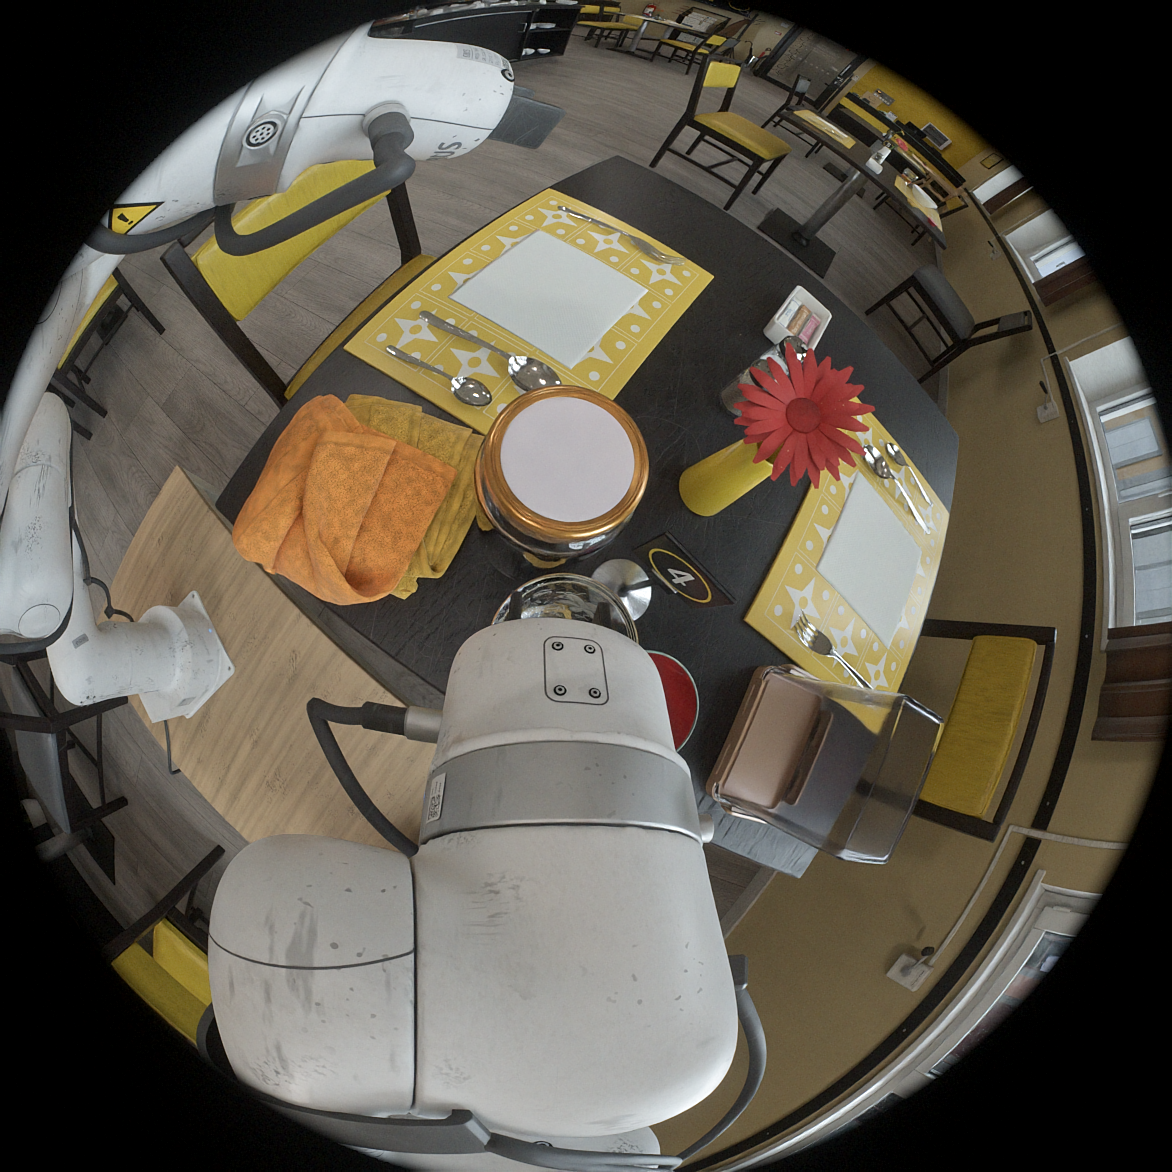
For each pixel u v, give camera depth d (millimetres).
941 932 503
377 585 334
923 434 547
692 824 97
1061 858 303
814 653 450
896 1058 256
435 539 359
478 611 388
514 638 138
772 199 1583
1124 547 486
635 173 484
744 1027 78
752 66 2097
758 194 1562
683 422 445
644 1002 54
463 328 401
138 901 672
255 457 351
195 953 441
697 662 425
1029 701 667
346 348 374
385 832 126
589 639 140
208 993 398
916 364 1648
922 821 810
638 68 1697
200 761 416
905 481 514
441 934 56
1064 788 416
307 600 1026
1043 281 664
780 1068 494
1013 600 868
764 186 1594
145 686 296
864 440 500
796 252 1512
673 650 421
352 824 460
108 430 847
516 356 409
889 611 481
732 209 1486
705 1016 54
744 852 421
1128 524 466
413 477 347
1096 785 308
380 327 383
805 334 474
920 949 518
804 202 1660
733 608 438
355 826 461
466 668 135
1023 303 976
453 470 359
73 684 170
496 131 78
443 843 85
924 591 504
